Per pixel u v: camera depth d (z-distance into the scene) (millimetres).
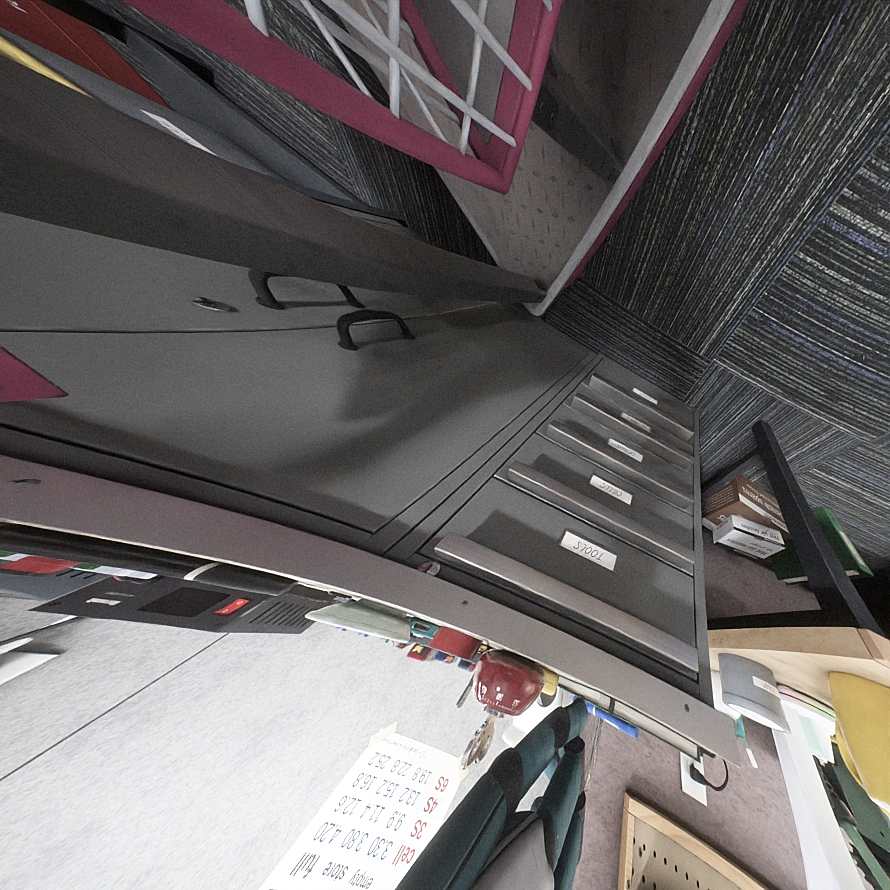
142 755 459
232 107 699
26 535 224
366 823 466
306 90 162
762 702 435
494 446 406
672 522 466
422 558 272
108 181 157
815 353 684
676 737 281
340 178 777
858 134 499
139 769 454
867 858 507
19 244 339
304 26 643
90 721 467
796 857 670
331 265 228
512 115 253
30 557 261
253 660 517
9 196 152
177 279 377
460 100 211
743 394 798
